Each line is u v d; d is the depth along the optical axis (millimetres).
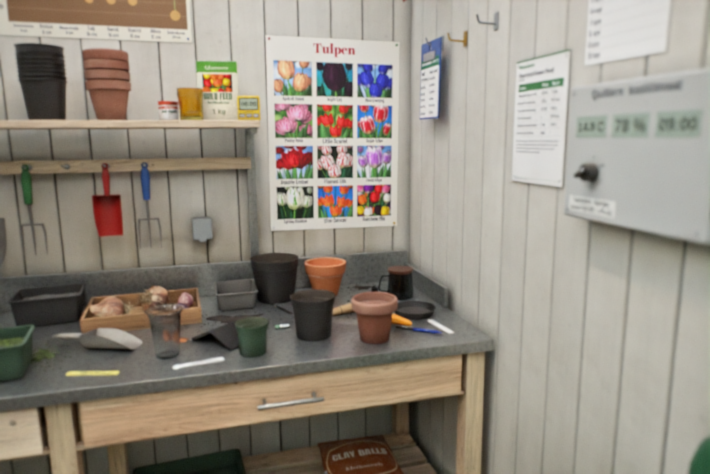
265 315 1755
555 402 1297
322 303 1500
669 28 922
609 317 1102
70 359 1417
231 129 1932
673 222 863
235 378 1344
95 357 1429
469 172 1654
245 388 1370
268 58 1922
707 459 854
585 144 1052
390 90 2060
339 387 1440
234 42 1885
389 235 2162
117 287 1888
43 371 1345
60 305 1676
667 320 961
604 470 1143
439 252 1908
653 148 893
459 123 1701
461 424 1606
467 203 1678
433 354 1483
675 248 936
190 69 1862
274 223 2029
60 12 1729
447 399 1914
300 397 1415
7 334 1396
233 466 2000
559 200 1238
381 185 2116
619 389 1091
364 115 2050
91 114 1804
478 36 1553
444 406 1943
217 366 1365
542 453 1366
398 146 2109
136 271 1895
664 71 937
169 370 1344
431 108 1787
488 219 1557
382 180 2113
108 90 1625
